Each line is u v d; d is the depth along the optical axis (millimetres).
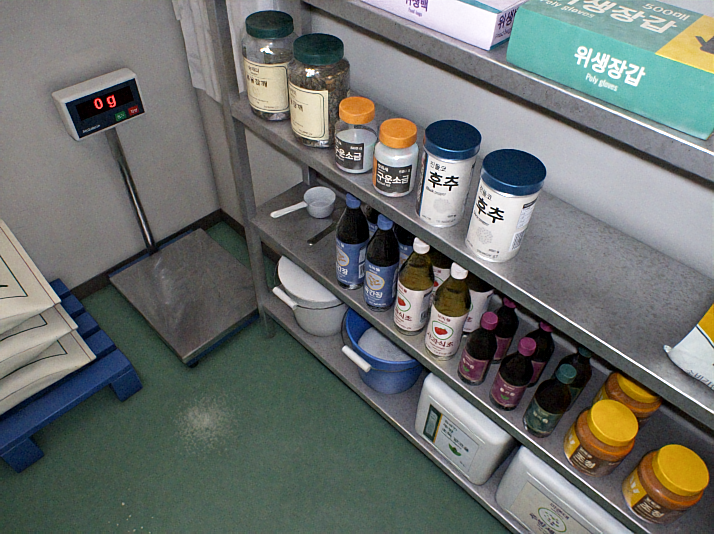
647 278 905
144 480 1579
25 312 1362
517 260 926
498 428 1231
